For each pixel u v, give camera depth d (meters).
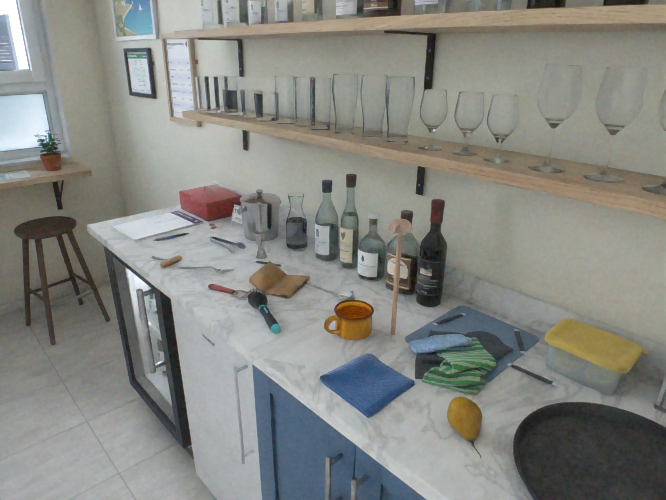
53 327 2.730
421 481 0.788
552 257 1.163
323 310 1.312
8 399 2.297
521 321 1.250
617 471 0.795
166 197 2.805
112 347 2.729
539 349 1.144
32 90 2.898
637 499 0.743
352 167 1.597
